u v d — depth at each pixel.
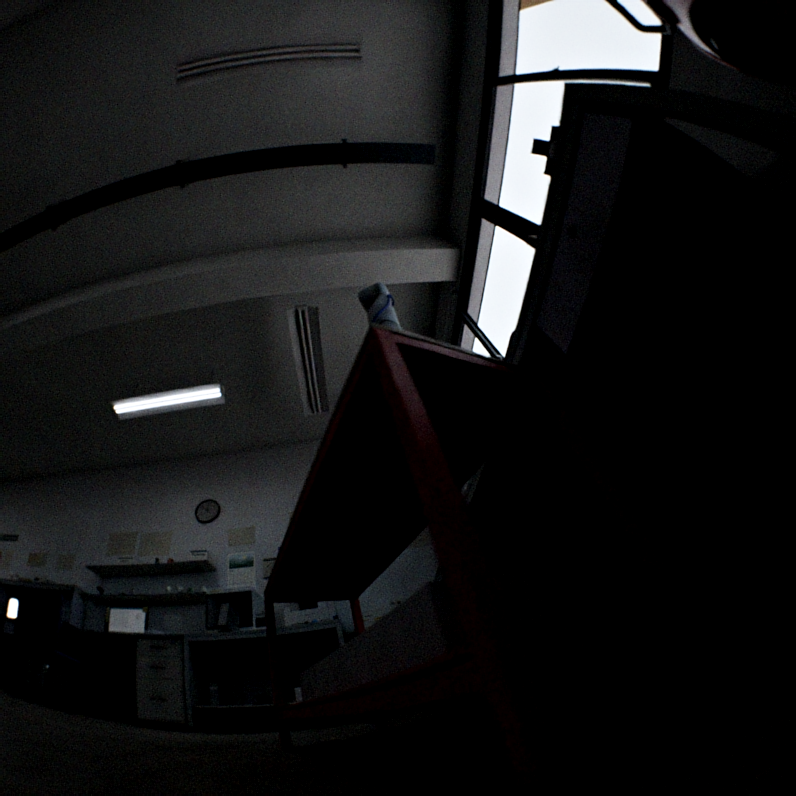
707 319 0.880
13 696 0.902
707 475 0.583
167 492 3.713
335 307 3.254
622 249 0.524
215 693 1.852
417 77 1.950
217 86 1.670
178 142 1.878
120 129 1.613
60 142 1.427
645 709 0.222
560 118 0.470
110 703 1.876
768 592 0.281
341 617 2.869
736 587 0.394
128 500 3.567
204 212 2.331
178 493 3.719
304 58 1.479
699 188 0.442
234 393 3.644
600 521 1.569
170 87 1.542
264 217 2.507
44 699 1.175
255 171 2.026
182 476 3.902
